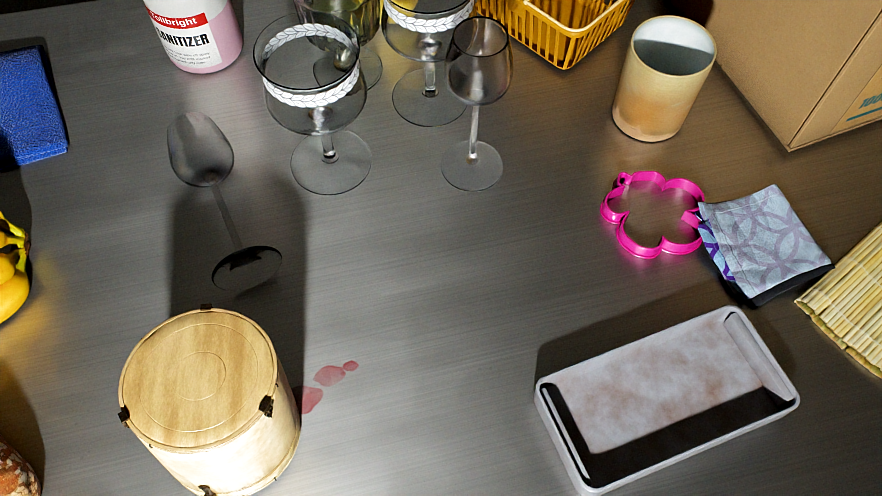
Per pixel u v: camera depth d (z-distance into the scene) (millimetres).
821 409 630
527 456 609
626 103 741
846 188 741
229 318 536
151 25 850
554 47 831
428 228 717
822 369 647
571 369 617
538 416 625
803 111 719
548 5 864
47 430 619
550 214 725
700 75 685
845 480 601
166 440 486
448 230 716
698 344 654
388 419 624
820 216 725
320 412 627
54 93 798
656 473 603
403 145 767
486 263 698
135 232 714
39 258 700
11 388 637
